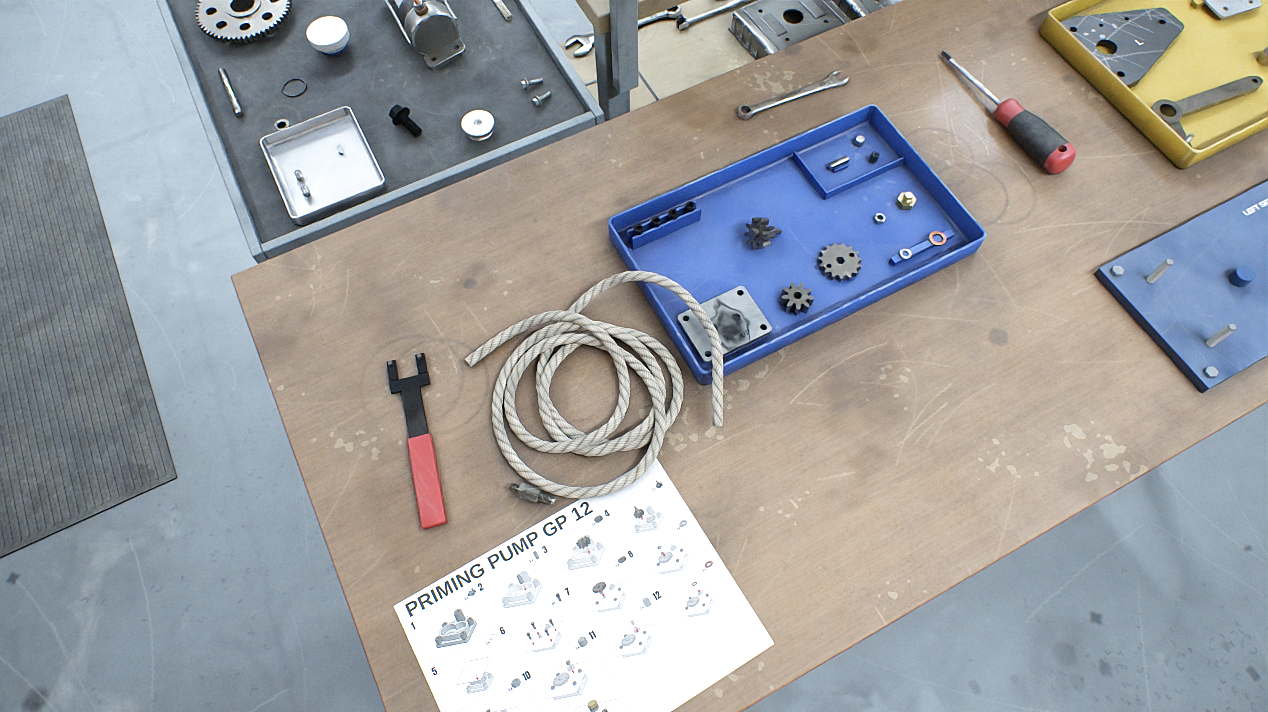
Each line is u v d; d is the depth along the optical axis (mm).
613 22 1005
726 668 672
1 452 1713
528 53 1031
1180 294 809
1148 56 945
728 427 765
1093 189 880
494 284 836
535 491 725
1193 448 1693
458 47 1022
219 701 1500
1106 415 766
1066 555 1600
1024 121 889
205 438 1726
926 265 805
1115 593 1567
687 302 791
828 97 941
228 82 1003
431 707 662
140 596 1584
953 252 812
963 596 1568
